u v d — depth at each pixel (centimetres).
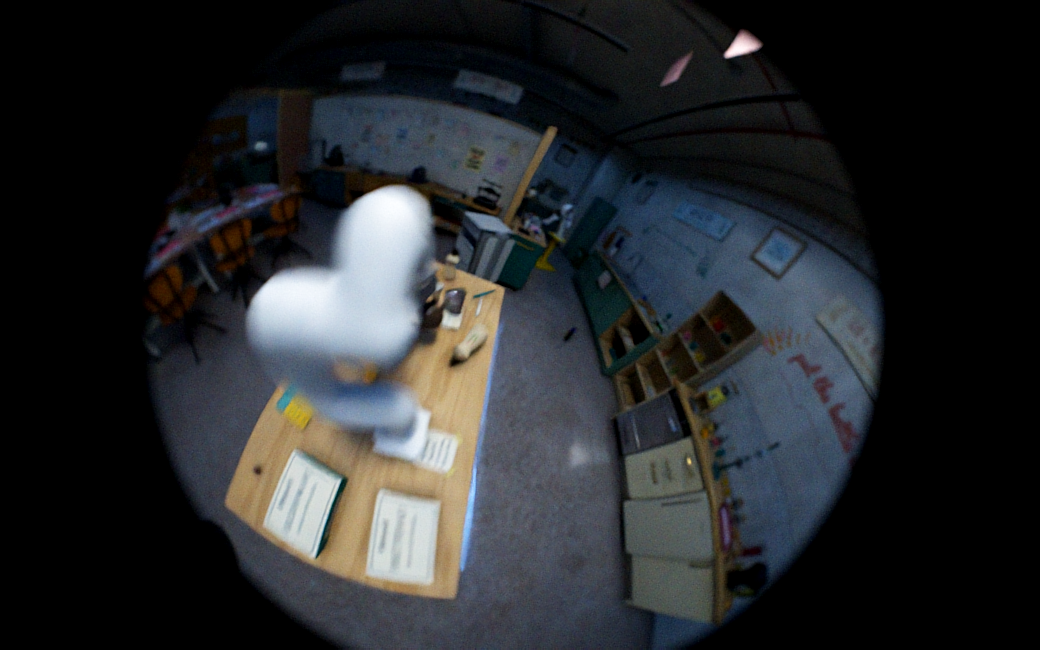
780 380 56.7
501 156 228.1
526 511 92.7
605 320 258.6
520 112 321.2
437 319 55.0
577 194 483.1
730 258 125.3
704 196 159.0
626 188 368.8
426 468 37.4
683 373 158.3
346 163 196.3
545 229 530.4
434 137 201.5
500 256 183.8
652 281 245.9
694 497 62.0
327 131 147.6
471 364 65.8
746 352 94.2
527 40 76.9
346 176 190.7
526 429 139.9
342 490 22.7
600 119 252.8
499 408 143.8
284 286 8.3
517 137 204.9
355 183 202.8
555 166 431.1
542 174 452.8
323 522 13.5
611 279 263.1
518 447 126.6
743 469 57.0
